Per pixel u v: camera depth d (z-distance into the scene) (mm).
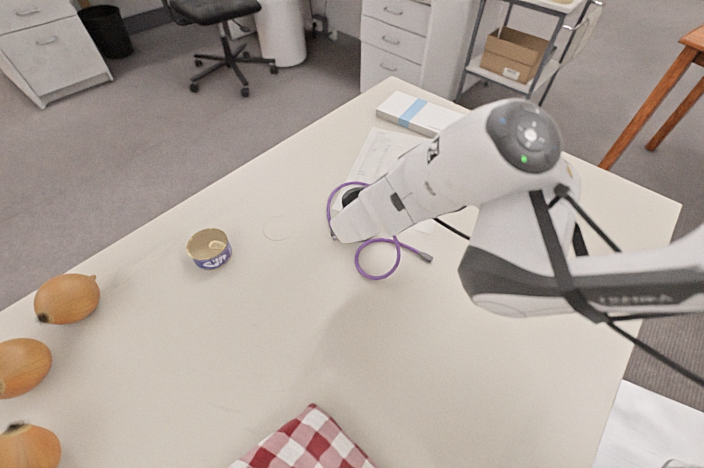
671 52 2914
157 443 442
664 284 231
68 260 1455
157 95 2254
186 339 527
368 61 2021
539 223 313
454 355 525
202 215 681
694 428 638
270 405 474
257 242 645
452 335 545
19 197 1666
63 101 2177
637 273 243
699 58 1291
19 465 370
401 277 608
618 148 1645
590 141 2097
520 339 544
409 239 661
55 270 1424
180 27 2905
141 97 2234
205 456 435
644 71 2685
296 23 2356
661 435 629
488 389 496
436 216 408
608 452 609
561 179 318
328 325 548
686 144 2109
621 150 1638
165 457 433
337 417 467
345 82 2434
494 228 339
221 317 551
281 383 492
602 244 668
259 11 2086
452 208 387
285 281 595
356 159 800
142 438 445
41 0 1870
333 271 611
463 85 2315
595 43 2976
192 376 494
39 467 382
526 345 538
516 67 1878
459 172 313
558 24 1603
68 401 469
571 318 569
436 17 1622
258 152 1931
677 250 231
